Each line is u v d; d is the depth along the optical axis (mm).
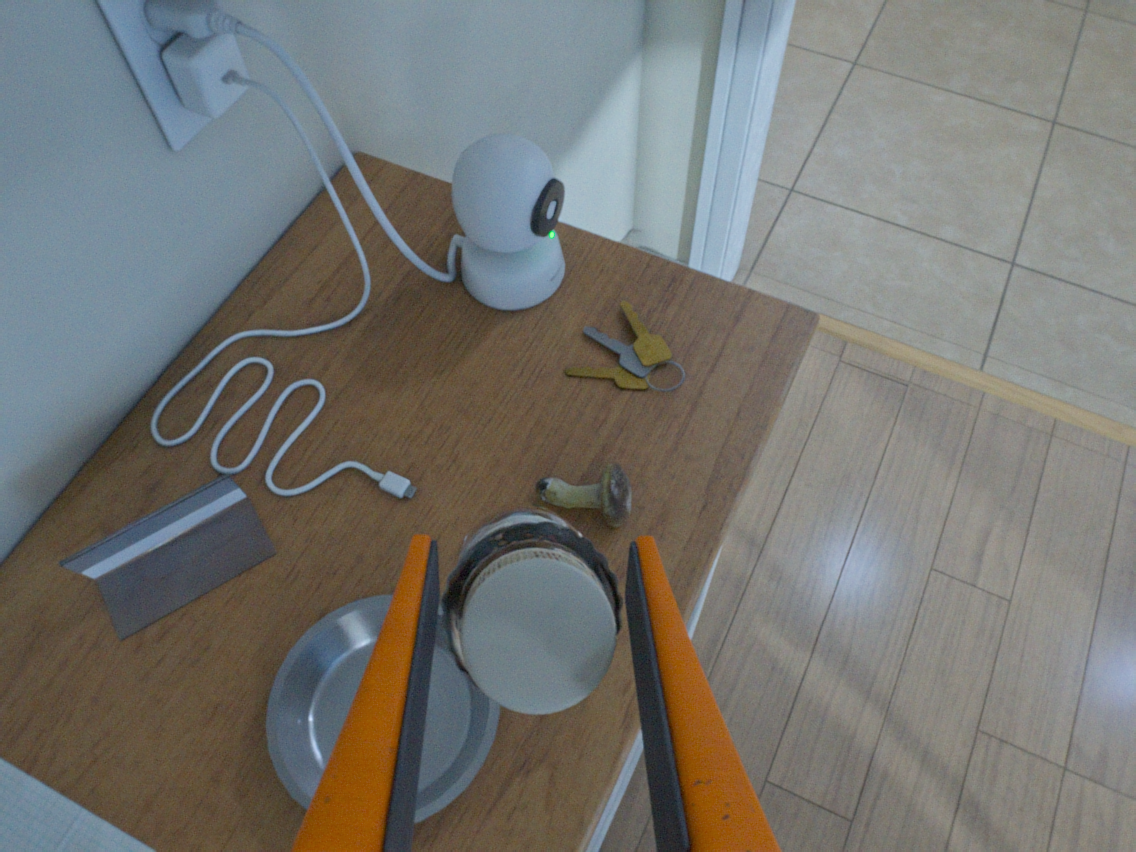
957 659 1315
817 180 1830
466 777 444
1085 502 1444
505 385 595
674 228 1531
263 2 561
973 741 1254
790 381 594
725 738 125
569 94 1083
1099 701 1279
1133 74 1997
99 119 483
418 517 546
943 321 1639
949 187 1816
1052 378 1570
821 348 1611
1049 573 1382
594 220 1365
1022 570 1386
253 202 628
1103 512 1434
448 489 555
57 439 543
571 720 482
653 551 162
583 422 579
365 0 655
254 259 654
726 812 113
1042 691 1288
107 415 575
